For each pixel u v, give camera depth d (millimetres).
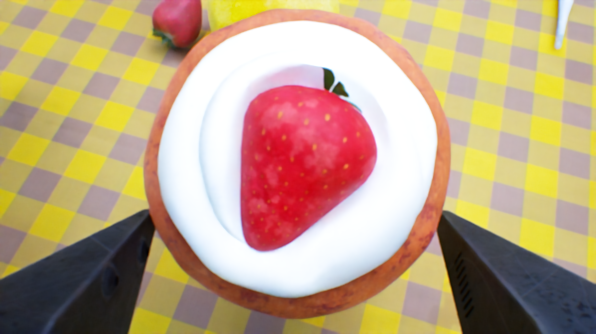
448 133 114
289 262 98
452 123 240
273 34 102
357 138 88
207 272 111
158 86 245
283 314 117
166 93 118
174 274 201
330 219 97
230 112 94
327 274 97
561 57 262
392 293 200
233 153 95
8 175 219
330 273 97
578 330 75
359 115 92
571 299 84
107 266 98
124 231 113
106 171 222
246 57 101
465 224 119
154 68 250
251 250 100
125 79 246
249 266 99
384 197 97
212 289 115
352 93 99
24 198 214
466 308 108
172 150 100
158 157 104
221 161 94
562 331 75
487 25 271
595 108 247
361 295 115
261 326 192
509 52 262
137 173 222
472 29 269
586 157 233
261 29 103
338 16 114
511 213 218
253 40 102
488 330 96
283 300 114
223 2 204
